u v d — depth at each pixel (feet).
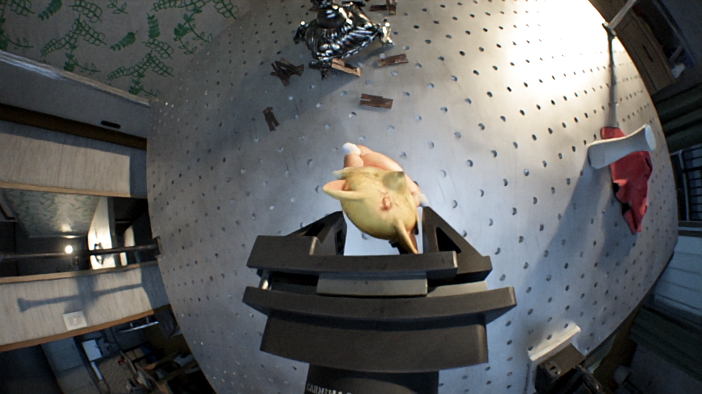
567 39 0.706
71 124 1.183
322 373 0.191
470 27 0.979
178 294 1.593
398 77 1.110
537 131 0.866
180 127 1.666
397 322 0.201
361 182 0.366
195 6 1.155
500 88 0.936
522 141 0.899
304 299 0.230
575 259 0.741
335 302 0.221
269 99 1.343
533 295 0.825
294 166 1.255
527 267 0.858
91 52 0.653
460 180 1.002
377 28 1.001
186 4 1.068
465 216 0.986
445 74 1.034
